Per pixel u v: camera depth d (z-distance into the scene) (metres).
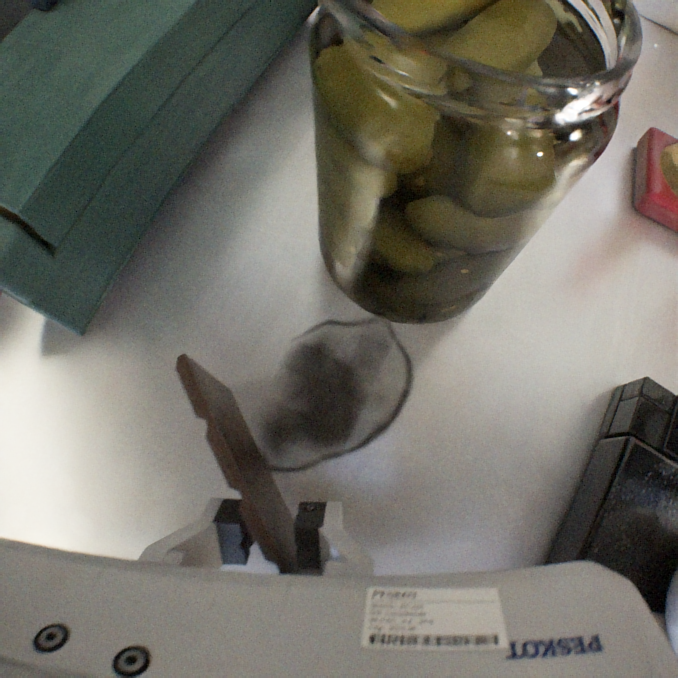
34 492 0.191
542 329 0.225
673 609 0.133
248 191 0.241
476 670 0.074
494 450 0.207
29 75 0.152
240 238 0.232
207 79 0.204
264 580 0.102
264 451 0.203
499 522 0.197
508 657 0.076
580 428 0.211
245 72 0.233
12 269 0.142
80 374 0.209
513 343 0.222
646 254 0.241
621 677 0.067
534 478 0.204
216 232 0.233
